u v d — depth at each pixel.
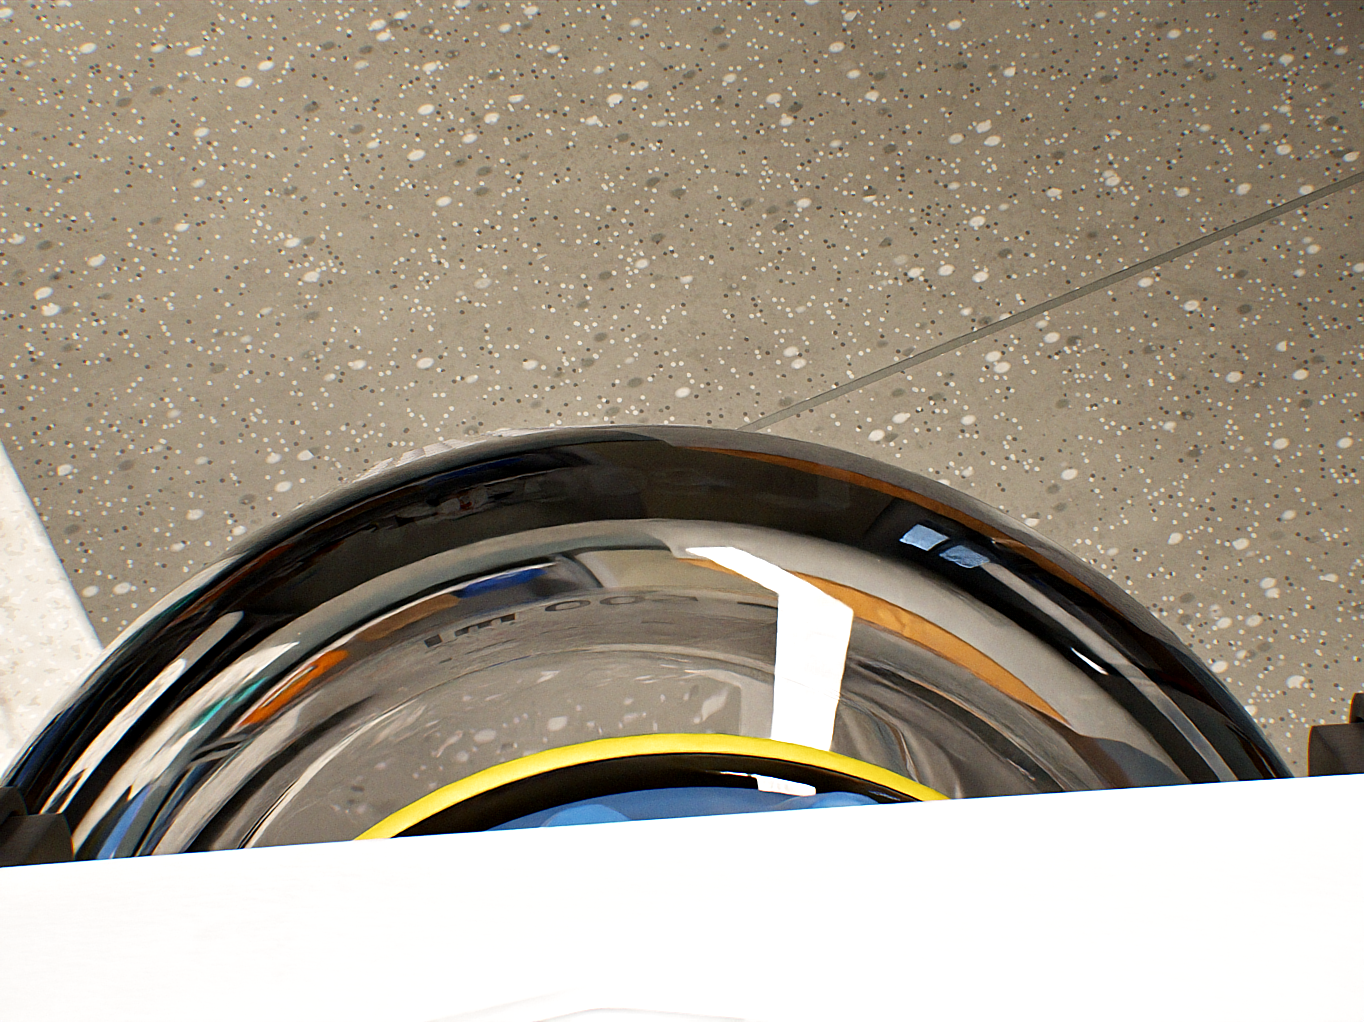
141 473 1.562
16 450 1.560
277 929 0.095
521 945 0.092
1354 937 0.088
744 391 1.613
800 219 1.653
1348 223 1.686
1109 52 1.710
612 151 1.656
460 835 0.104
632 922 0.093
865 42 1.696
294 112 1.645
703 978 0.087
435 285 1.617
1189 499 1.617
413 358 1.600
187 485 1.562
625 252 1.635
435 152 1.645
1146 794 0.104
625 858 0.100
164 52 1.650
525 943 0.092
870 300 1.639
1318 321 1.663
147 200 1.617
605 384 1.606
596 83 1.670
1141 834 0.099
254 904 0.098
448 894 0.097
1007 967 0.087
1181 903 0.092
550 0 1.685
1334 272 1.674
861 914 0.092
